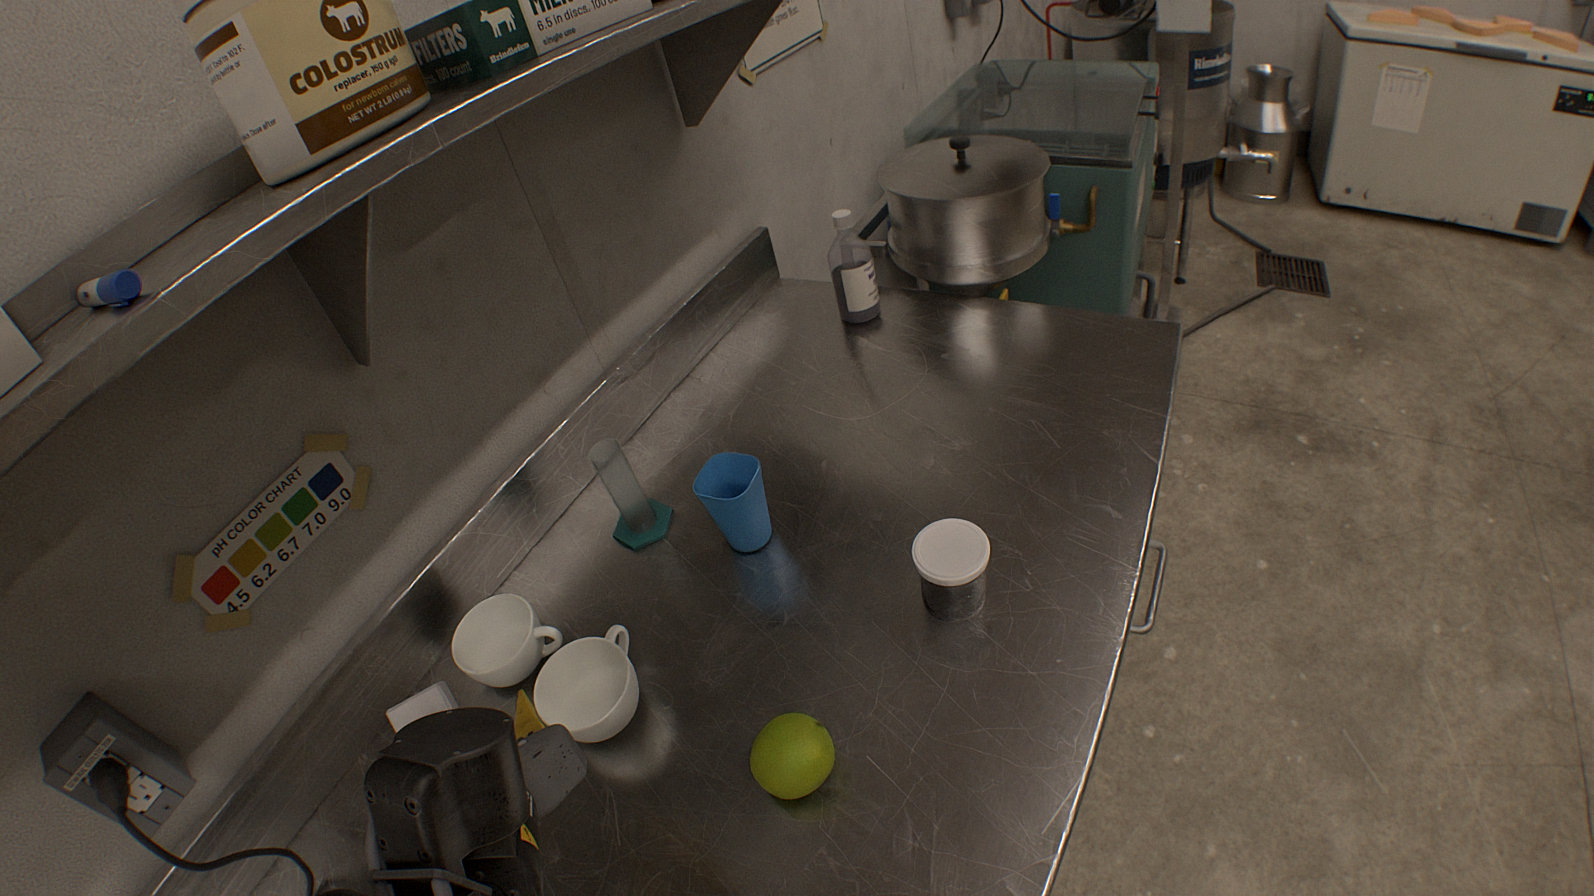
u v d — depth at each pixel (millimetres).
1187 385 2002
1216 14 1747
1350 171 2418
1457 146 2069
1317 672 1249
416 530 701
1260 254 2443
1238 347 2074
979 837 476
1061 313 948
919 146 1107
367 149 359
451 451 727
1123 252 1295
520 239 753
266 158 367
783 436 880
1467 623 1190
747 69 1035
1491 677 1084
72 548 393
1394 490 1511
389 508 667
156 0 366
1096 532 662
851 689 600
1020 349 907
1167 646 1409
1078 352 876
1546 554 1220
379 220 597
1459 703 1077
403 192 612
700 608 705
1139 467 710
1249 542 1541
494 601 699
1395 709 1126
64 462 383
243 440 519
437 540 728
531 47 469
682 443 915
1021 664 578
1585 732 913
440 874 222
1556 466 1375
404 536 688
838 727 575
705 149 1001
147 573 451
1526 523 1299
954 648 607
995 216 947
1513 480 1399
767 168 1149
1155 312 2290
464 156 663
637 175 893
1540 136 1826
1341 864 958
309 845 559
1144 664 1394
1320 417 1766
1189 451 1807
